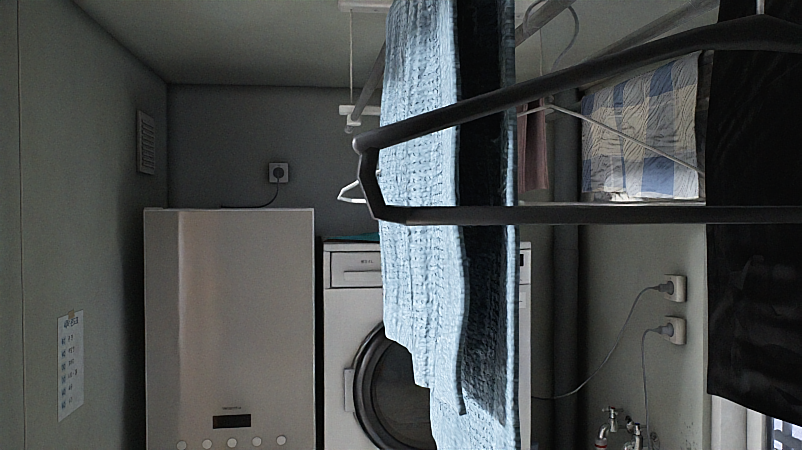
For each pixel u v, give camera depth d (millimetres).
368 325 1810
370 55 1905
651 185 879
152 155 2032
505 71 347
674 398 1872
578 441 2544
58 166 1311
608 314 2282
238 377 1733
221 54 1887
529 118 1077
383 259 584
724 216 315
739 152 483
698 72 829
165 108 2299
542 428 2558
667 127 853
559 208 303
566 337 2441
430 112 294
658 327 1837
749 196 471
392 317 578
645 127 894
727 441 1708
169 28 1615
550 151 2537
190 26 1598
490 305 390
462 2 456
